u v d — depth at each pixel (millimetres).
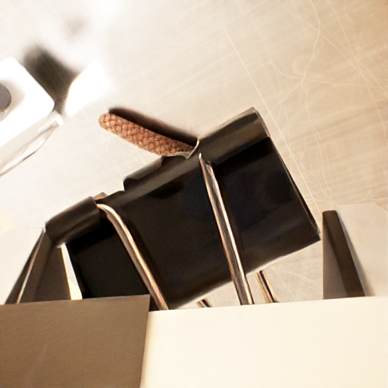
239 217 93
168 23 228
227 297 319
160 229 96
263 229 91
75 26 250
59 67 269
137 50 243
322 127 225
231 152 93
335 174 236
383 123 212
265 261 91
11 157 275
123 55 248
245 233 92
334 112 218
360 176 231
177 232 95
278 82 221
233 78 230
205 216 95
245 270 91
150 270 93
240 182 95
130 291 95
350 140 223
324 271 102
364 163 226
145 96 256
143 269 92
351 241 89
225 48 223
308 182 245
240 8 210
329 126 223
